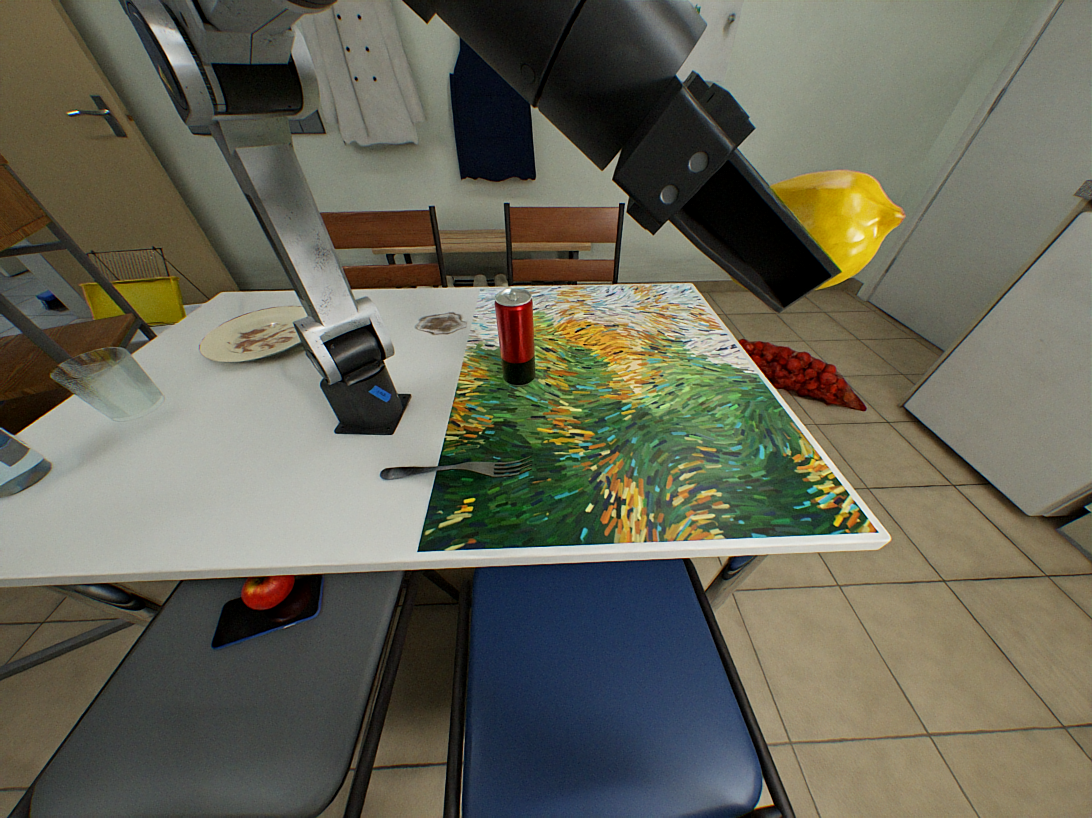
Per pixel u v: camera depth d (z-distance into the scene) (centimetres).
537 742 47.7
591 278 115.8
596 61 12.0
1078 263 106.5
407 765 79.2
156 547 40.5
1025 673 91.3
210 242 218.1
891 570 110.4
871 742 81.9
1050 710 86.0
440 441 52.2
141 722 49.2
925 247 205.1
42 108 158.5
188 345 71.0
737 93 181.0
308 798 44.1
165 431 53.7
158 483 46.9
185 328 75.9
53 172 173.4
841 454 144.3
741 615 101.2
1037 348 115.8
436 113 181.3
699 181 9.9
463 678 55.0
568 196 209.3
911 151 201.2
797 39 168.5
